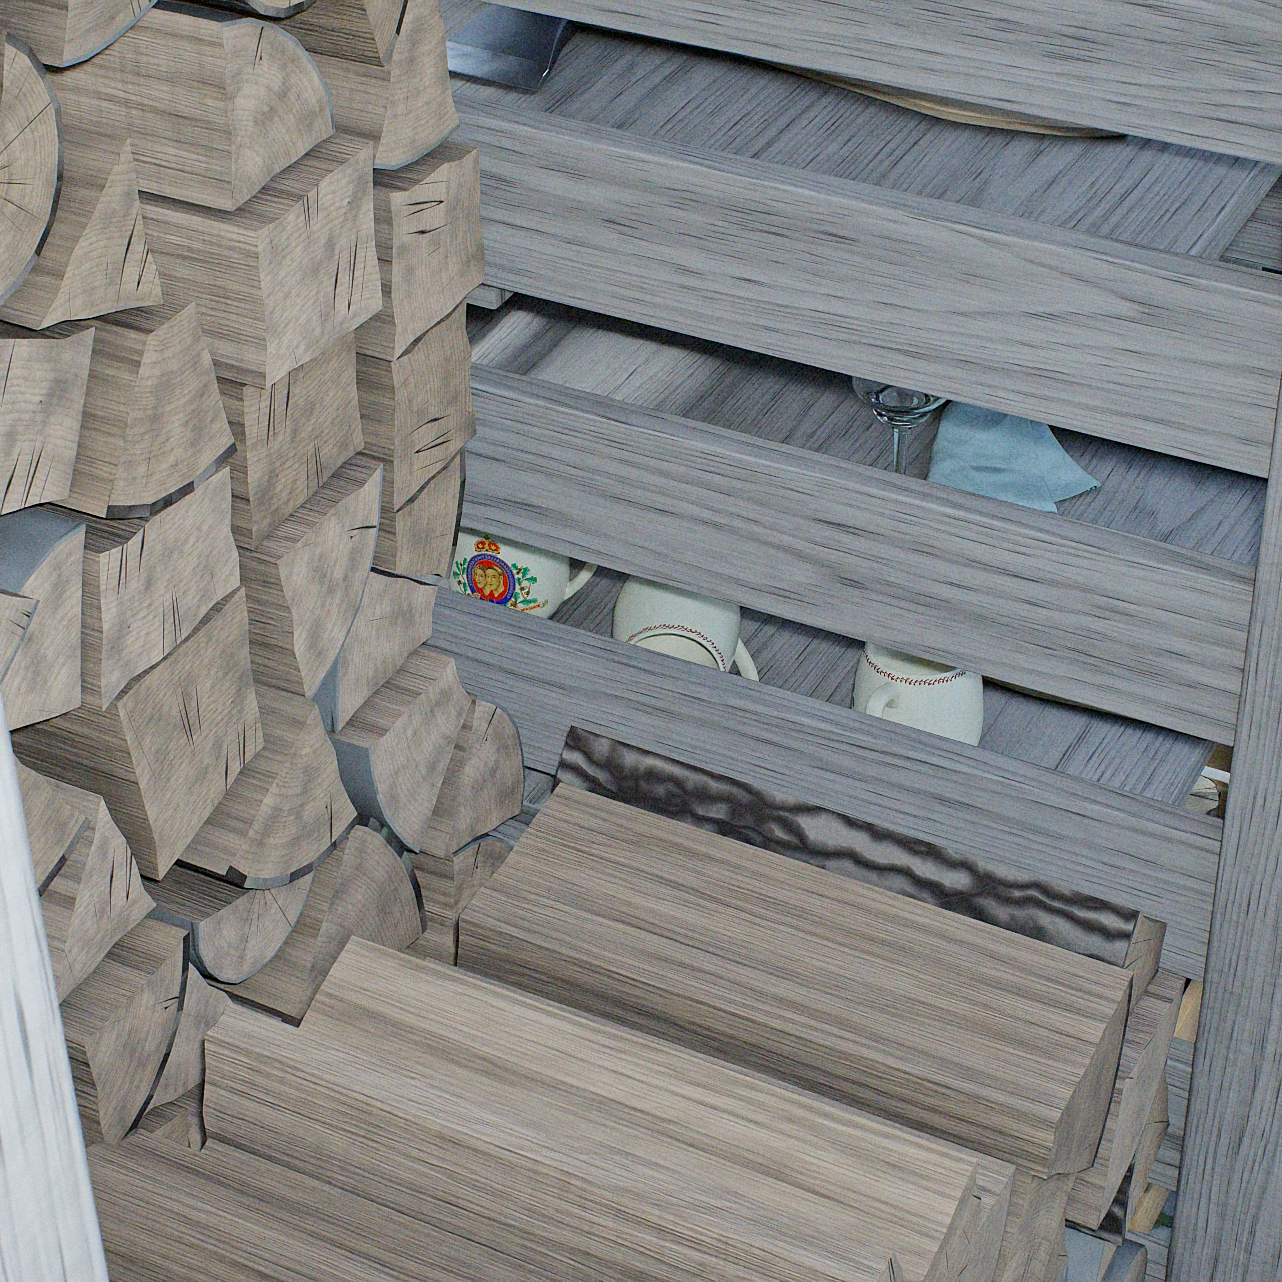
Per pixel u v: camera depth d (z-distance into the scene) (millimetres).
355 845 1597
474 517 1685
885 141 1629
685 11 1432
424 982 1421
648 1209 1245
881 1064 1442
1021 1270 1466
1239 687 1493
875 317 1476
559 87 1692
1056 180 1587
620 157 1498
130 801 1409
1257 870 1520
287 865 1522
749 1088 1358
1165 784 1832
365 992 1422
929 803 1637
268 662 1509
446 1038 1400
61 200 1246
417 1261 1259
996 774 1605
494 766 1720
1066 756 1856
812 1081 1466
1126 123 1351
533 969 1525
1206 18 1304
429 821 1662
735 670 1936
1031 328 1436
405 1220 1310
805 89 1684
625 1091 1369
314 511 1484
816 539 1573
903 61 1389
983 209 1437
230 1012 1341
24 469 1262
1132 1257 1681
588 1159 1265
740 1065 1483
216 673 1432
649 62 1717
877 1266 1214
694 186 1486
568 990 1519
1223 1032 1591
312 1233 1254
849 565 1572
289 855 1521
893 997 1478
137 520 1342
